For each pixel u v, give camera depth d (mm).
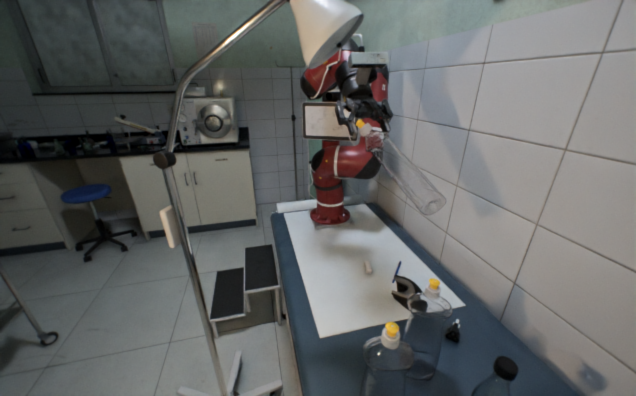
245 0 2405
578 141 591
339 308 829
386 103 671
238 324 1618
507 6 715
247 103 2749
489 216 842
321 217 1319
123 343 1508
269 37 2564
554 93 627
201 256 2264
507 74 734
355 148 1098
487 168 830
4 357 1438
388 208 1496
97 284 1959
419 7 1061
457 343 716
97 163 2609
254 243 2440
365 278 955
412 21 1114
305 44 451
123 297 1836
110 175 2679
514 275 779
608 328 574
